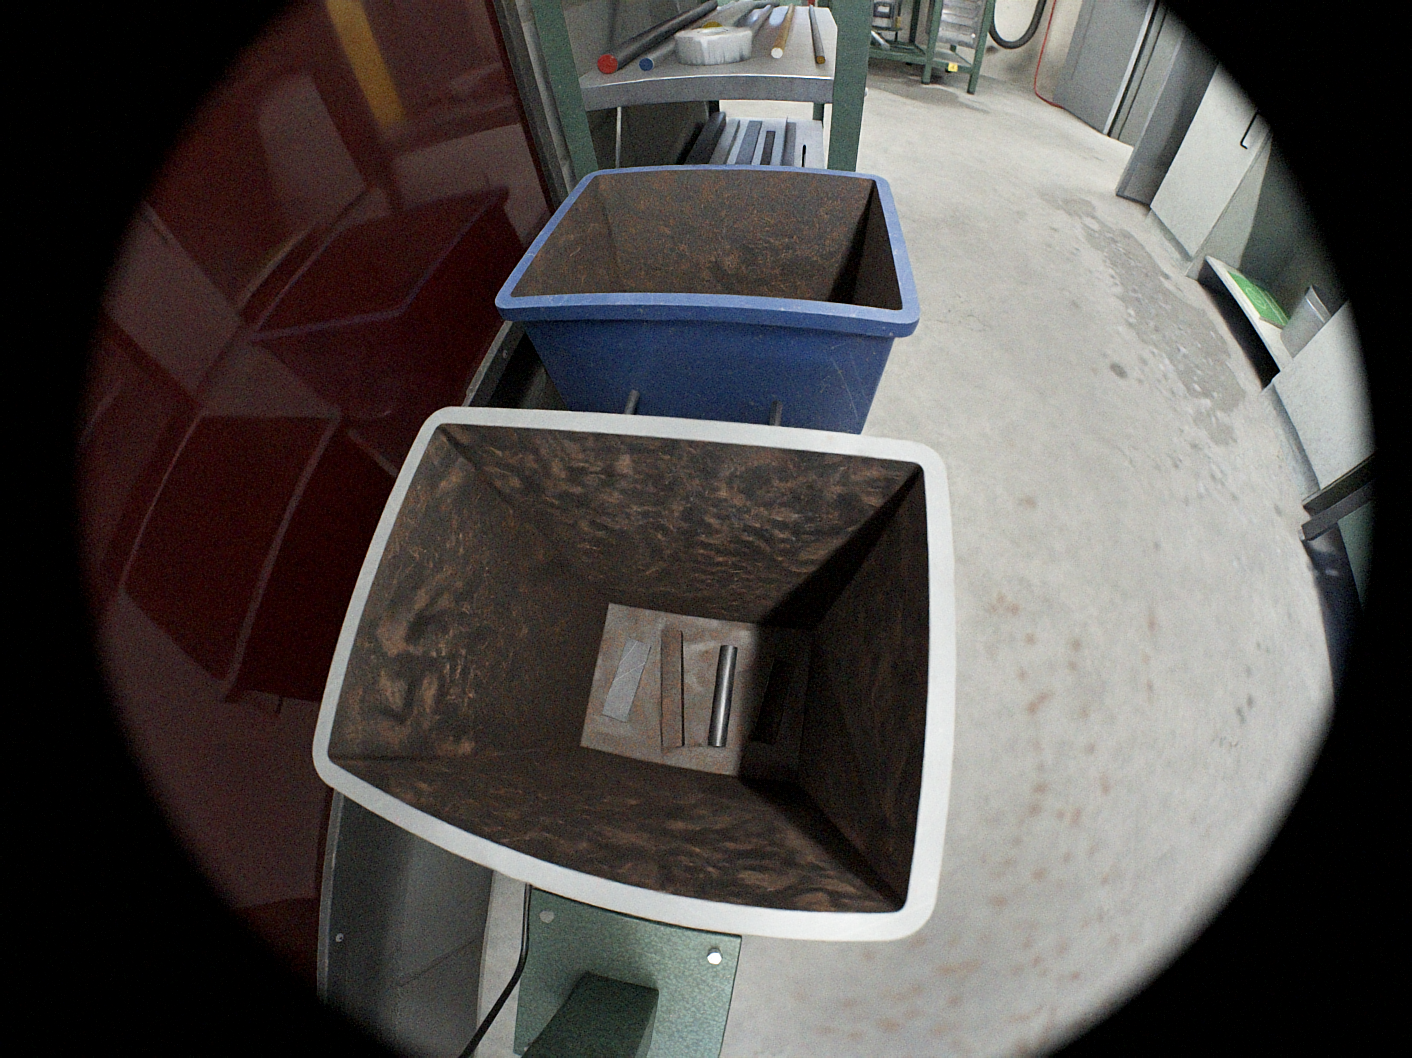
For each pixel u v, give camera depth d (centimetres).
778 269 51.1
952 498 67.8
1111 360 80.8
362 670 20.5
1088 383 77.8
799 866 19.6
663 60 44.0
